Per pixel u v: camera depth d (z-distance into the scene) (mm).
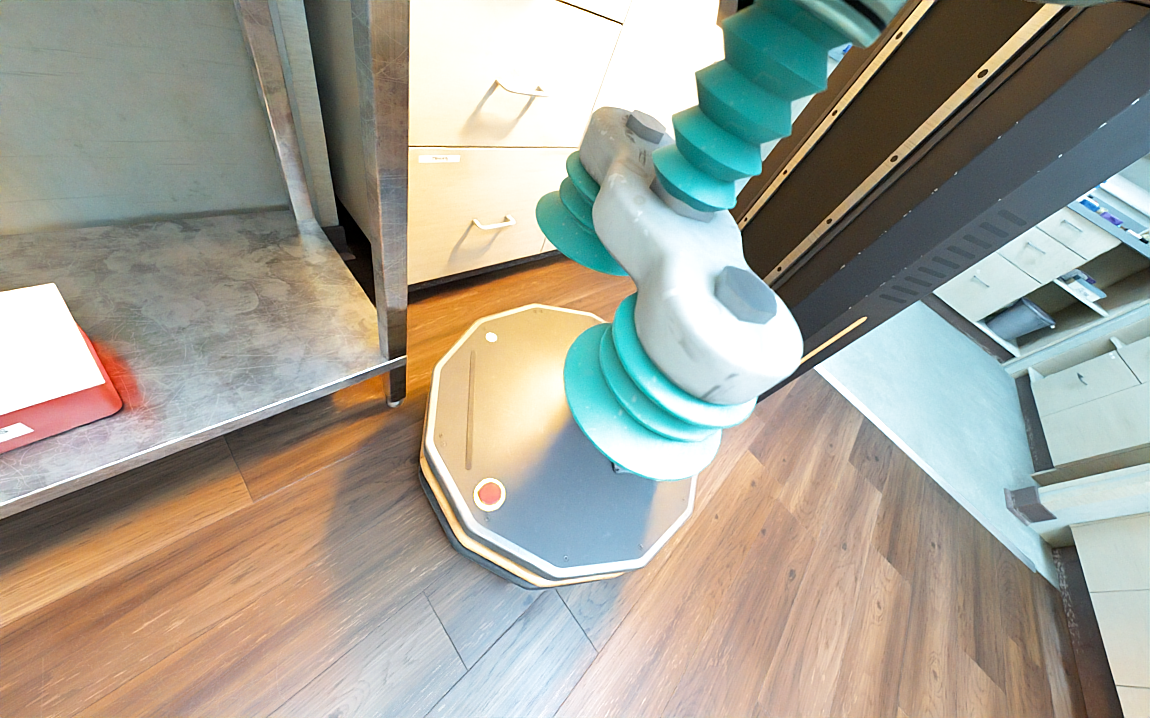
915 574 1114
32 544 512
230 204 754
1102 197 2411
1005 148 237
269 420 710
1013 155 236
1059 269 2296
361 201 867
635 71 846
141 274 591
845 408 1519
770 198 401
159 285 591
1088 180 245
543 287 1249
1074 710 1035
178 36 550
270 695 513
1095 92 208
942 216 269
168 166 651
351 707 534
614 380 54
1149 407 1621
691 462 58
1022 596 1240
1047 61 220
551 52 676
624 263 57
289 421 722
